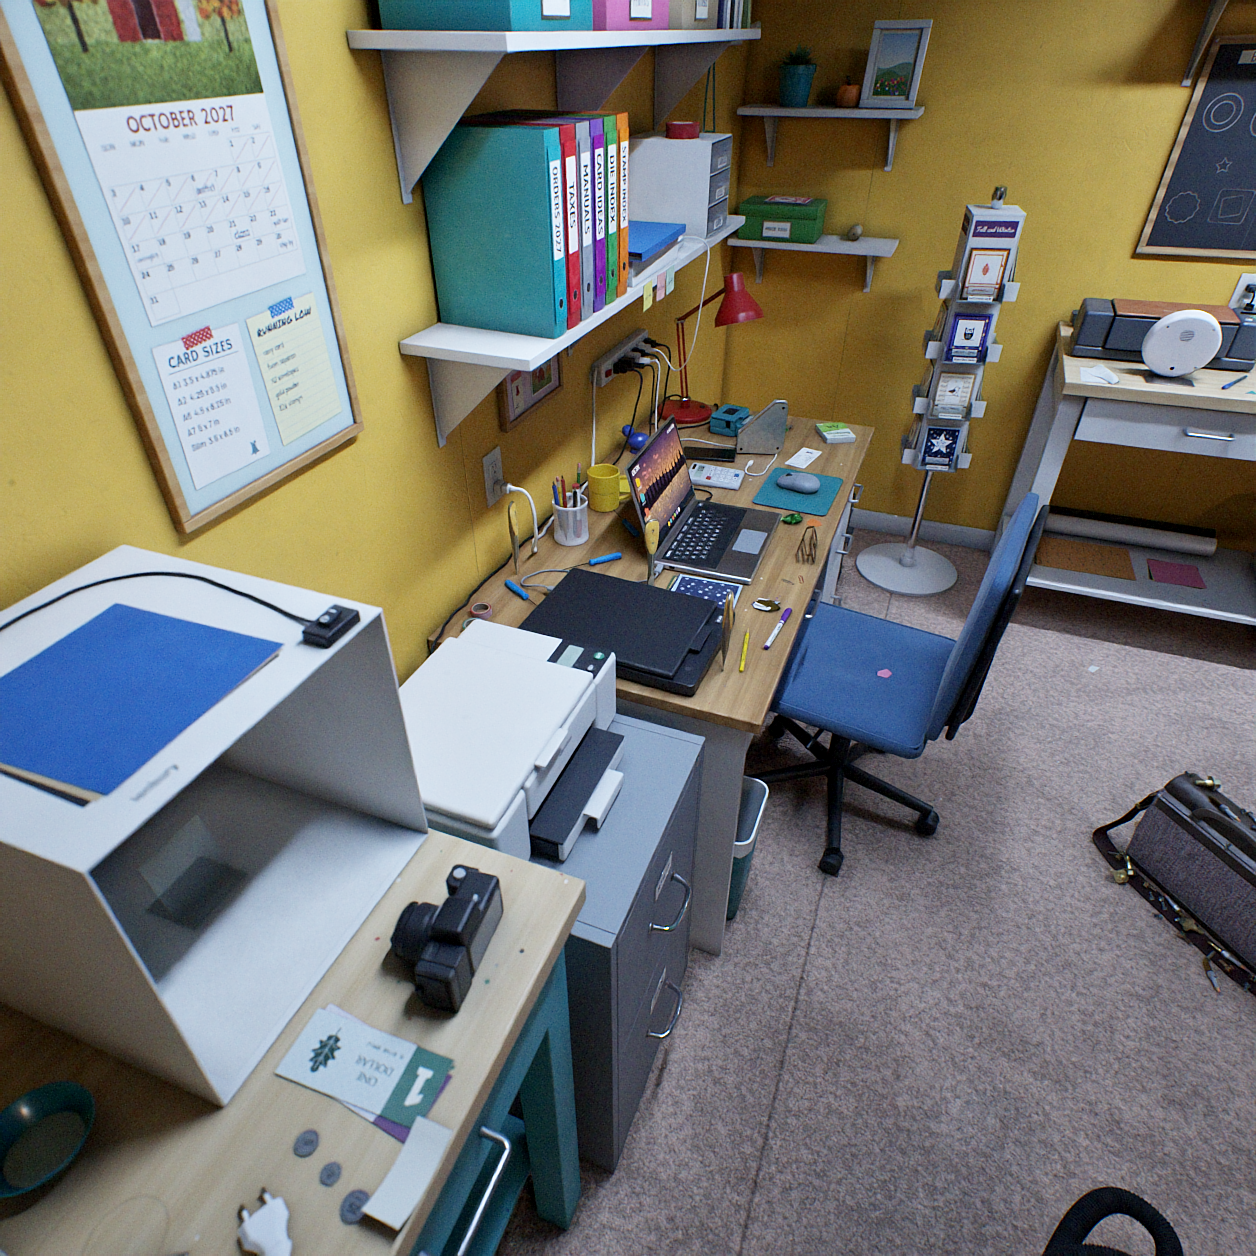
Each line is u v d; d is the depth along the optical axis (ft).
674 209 6.515
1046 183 8.630
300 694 3.113
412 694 4.152
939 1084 5.413
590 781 4.193
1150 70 7.898
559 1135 4.072
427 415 4.789
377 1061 2.606
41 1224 2.284
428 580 5.190
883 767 7.715
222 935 2.966
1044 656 9.092
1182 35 7.700
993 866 6.807
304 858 3.236
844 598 10.029
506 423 5.589
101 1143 2.439
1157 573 9.242
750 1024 5.723
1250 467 9.371
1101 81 8.059
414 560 4.991
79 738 2.185
